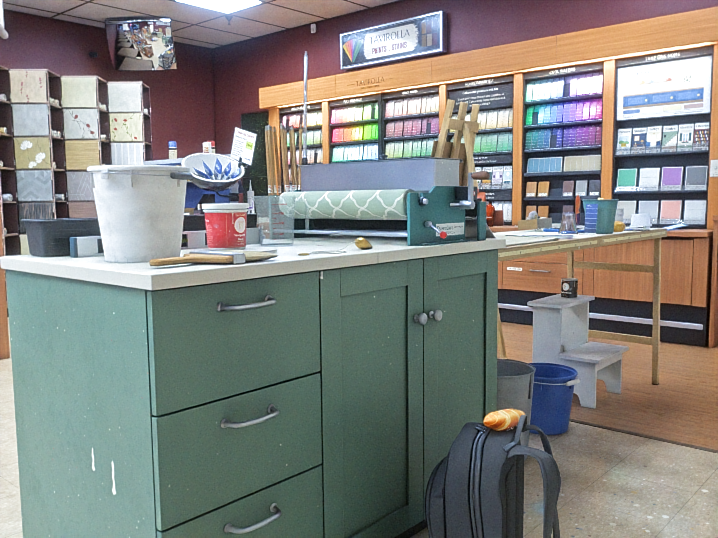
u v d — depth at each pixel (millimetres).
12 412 3374
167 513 1332
